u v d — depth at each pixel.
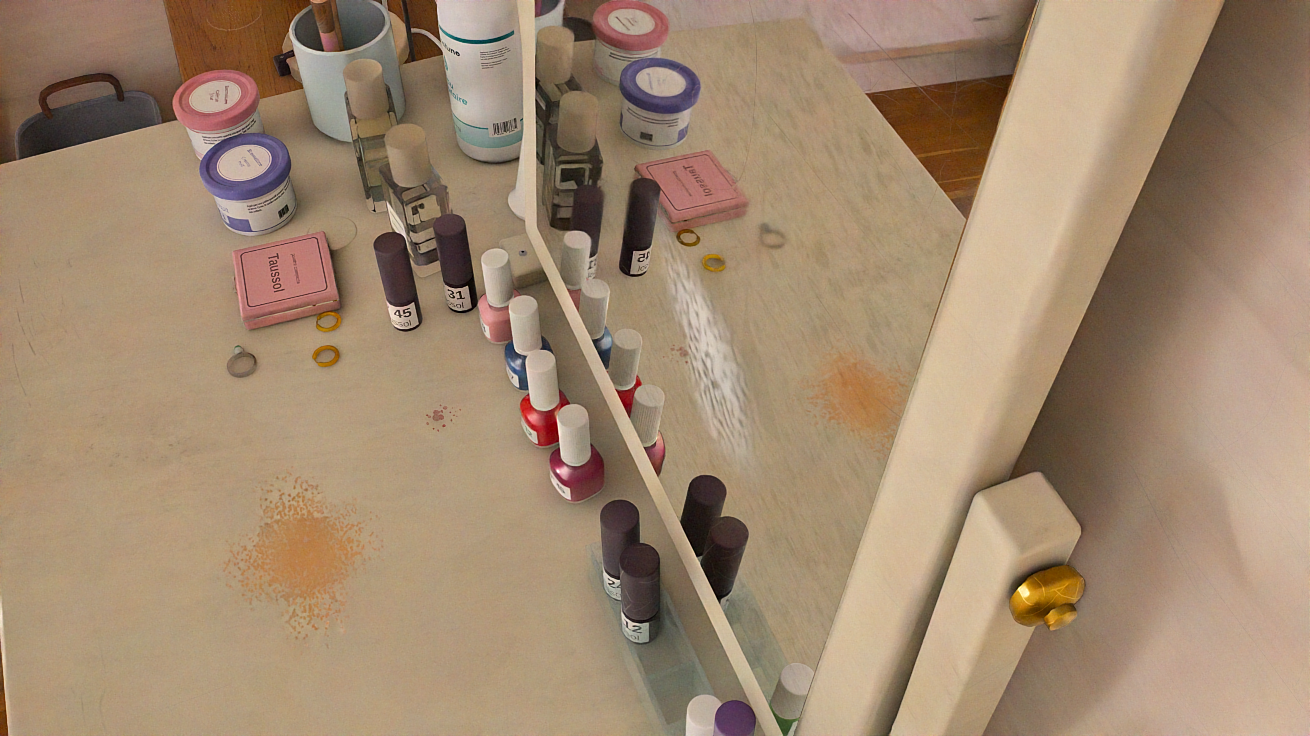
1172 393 0.375
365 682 0.687
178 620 0.711
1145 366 0.384
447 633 0.706
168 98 1.877
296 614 0.714
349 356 0.837
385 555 0.739
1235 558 0.369
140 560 0.736
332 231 0.913
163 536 0.747
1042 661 0.507
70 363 0.833
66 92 1.805
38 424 0.801
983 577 0.369
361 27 0.974
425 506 0.761
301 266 0.867
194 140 0.945
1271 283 0.322
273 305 0.844
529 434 0.781
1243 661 0.379
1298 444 0.329
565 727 0.671
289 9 1.347
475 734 0.668
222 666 0.693
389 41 0.936
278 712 0.676
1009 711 0.550
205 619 0.712
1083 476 0.437
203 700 0.680
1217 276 0.341
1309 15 0.284
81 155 0.969
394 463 0.781
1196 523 0.382
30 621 0.710
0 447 0.789
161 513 0.757
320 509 0.760
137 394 0.816
